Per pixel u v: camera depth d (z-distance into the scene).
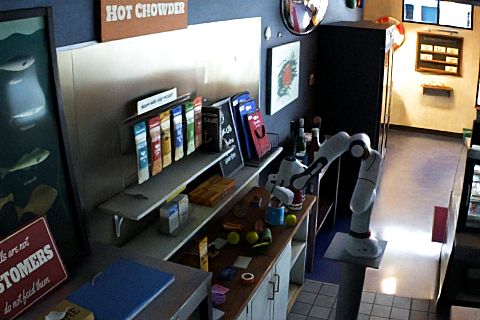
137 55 1.930
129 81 1.905
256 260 2.532
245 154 3.057
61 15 1.464
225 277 2.341
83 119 1.663
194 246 2.668
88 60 1.639
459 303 3.323
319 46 4.831
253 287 2.286
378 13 7.754
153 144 1.938
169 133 2.070
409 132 8.109
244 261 2.518
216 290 2.151
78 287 1.430
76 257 1.561
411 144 7.444
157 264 1.595
